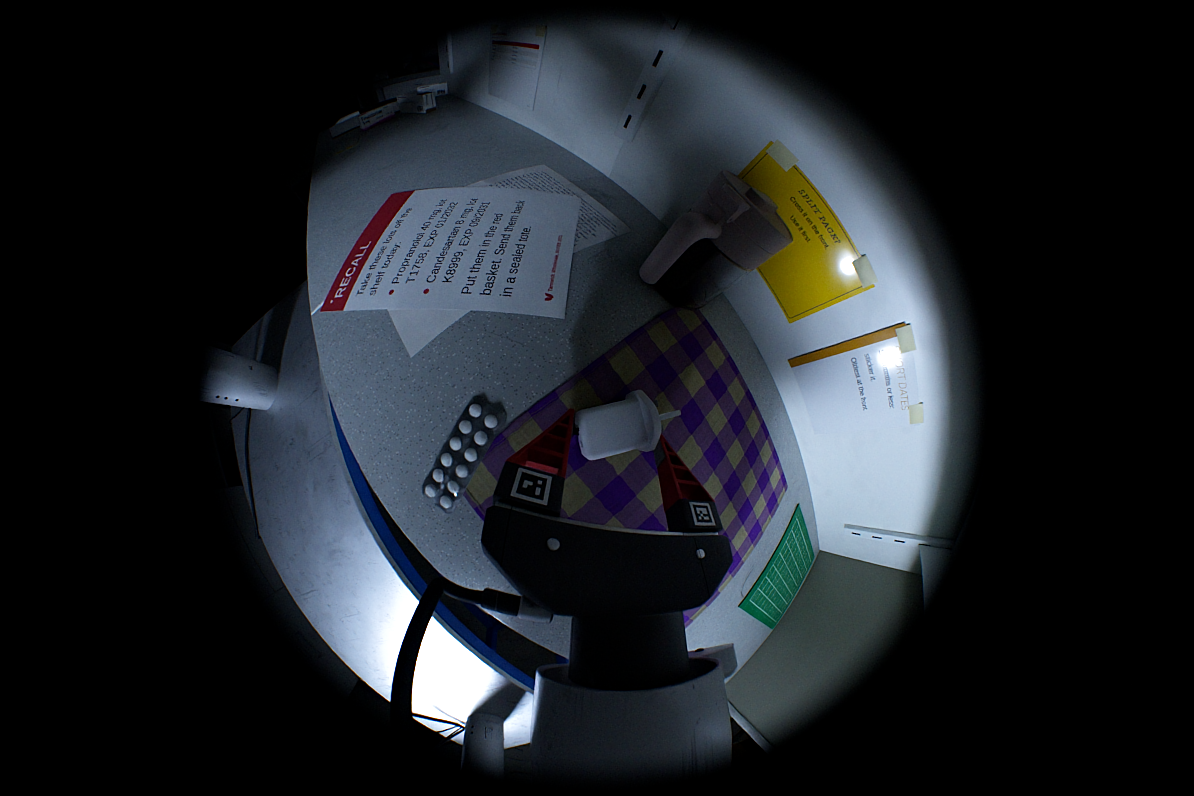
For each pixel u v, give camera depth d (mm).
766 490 251
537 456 129
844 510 235
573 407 189
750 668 190
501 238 191
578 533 89
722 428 234
